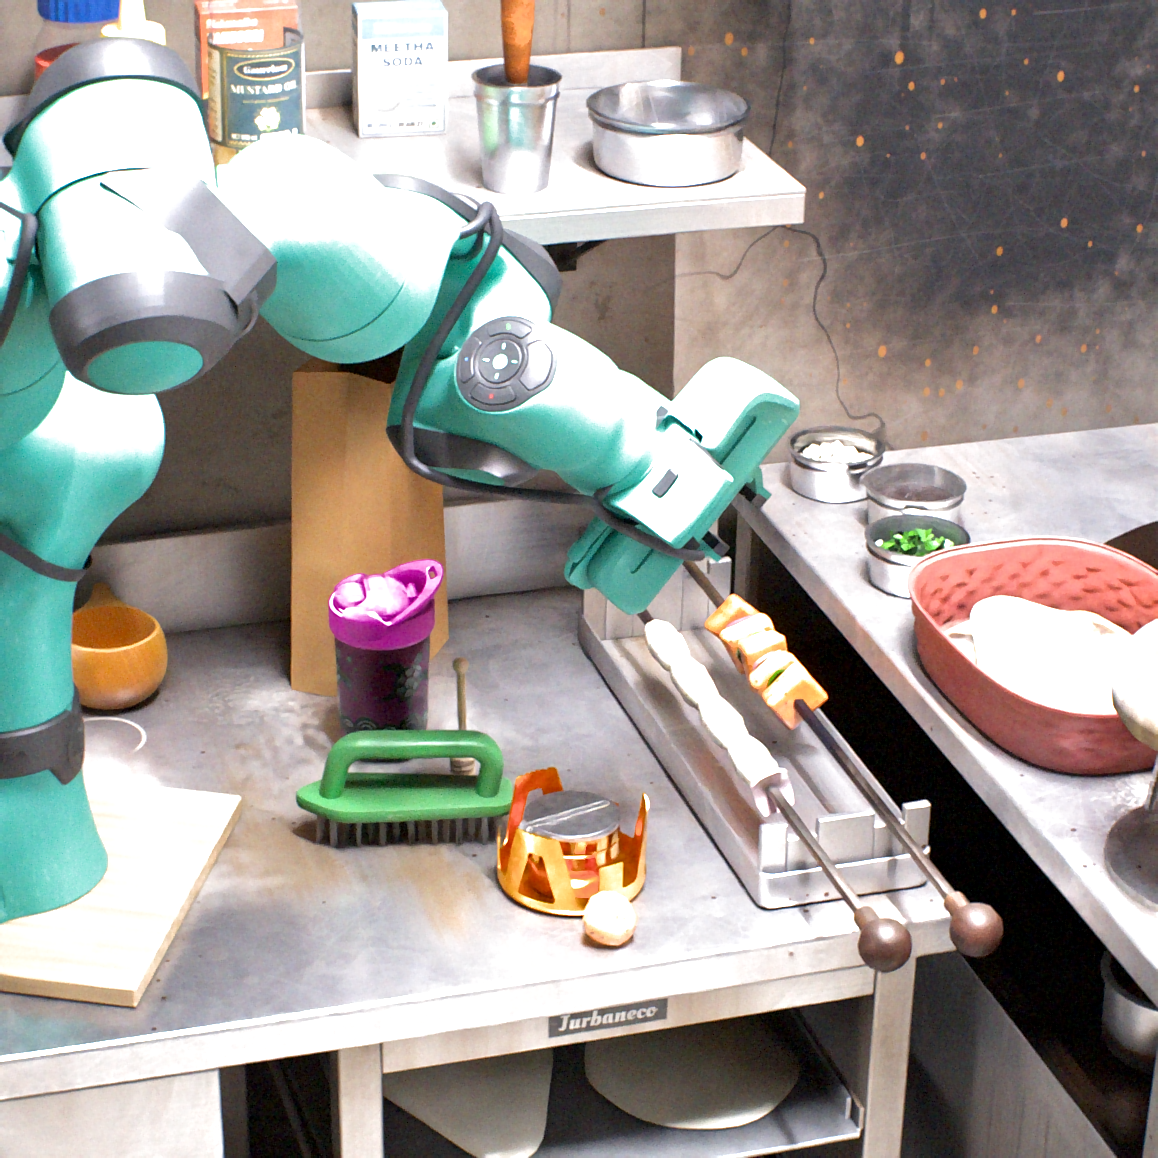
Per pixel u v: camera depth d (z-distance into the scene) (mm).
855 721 2630
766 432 2197
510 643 2583
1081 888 2061
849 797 2349
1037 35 2610
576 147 2350
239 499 2569
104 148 1738
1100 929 2039
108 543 2533
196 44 2295
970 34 2590
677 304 2617
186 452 2535
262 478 2568
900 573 2436
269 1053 2074
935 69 2594
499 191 2242
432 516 2520
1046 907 2359
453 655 2560
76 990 2070
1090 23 2620
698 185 2271
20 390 1865
